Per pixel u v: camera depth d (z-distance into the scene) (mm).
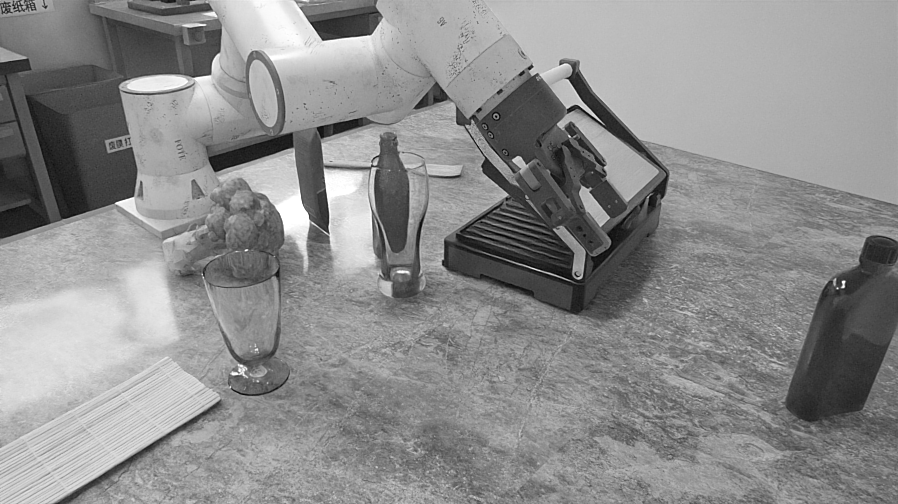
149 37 3184
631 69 1509
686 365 824
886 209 1233
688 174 1373
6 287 967
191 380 774
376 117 716
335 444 703
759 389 785
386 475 666
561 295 920
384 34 629
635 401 766
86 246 1079
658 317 916
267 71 602
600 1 1500
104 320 897
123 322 893
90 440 694
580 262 878
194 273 1007
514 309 930
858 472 673
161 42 3234
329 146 1500
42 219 2855
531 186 579
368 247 1084
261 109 640
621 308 934
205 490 647
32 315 905
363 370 810
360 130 1608
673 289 980
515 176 584
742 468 678
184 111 1081
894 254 646
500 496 645
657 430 725
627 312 926
